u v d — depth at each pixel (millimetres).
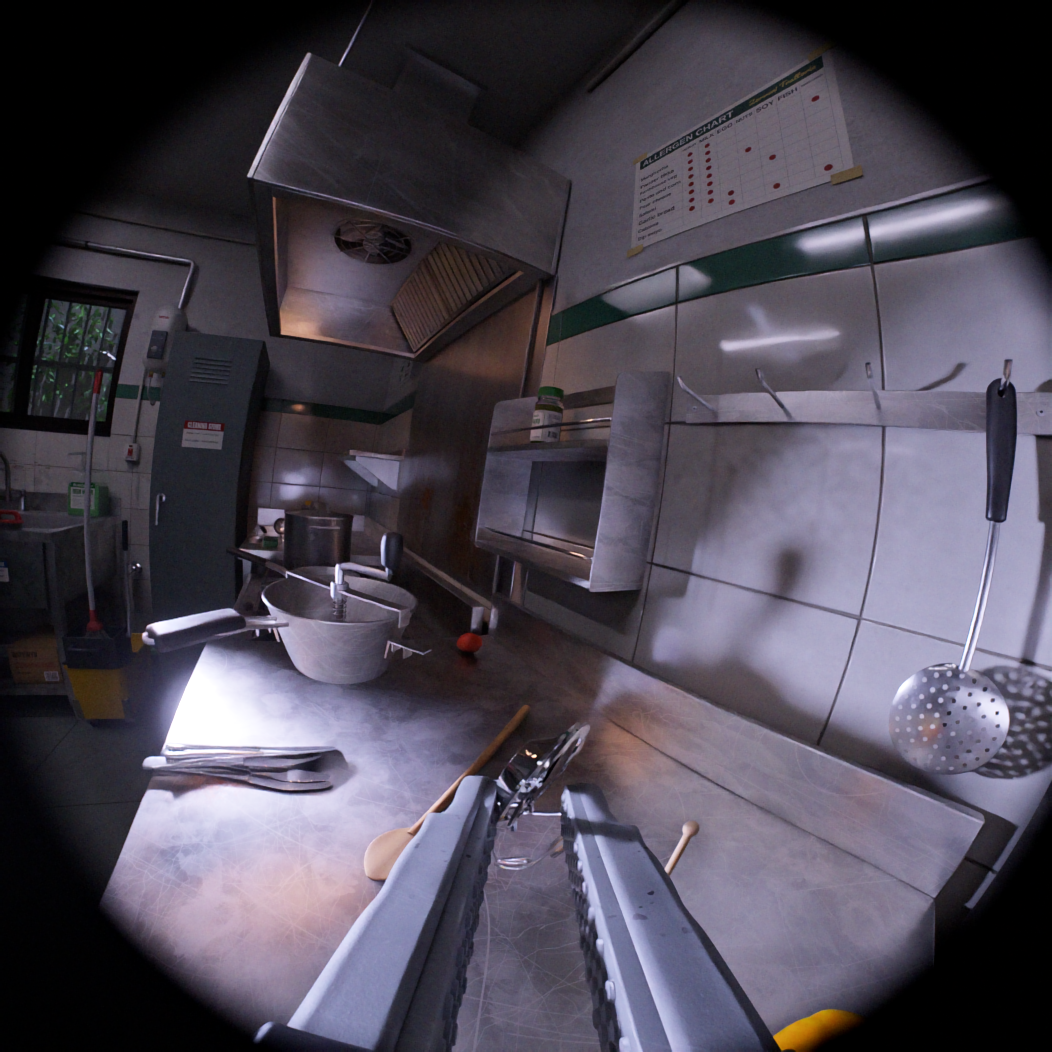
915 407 251
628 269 599
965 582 216
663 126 495
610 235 637
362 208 512
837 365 322
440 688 581
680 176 479
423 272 1062
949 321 212
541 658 700
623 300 602
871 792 239
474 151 587
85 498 818
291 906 162
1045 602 157
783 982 133
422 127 508
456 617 928
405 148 506
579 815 79
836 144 262
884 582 286
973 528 212
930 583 245
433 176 559
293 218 720
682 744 442
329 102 392
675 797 368
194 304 1337
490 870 249
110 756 783
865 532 306
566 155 782
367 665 420
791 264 349
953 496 228
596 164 672
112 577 1259
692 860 267
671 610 512
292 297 1140
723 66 362
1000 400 164
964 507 219
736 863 256
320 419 1955
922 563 253
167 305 1145
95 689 835
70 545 878
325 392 1945
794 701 353
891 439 279
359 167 473
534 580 777
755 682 398
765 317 392
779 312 374
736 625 430
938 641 232
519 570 822
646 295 558
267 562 808
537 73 732
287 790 276
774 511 398
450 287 1020
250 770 277
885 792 228
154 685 1275
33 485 964
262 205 446
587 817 78
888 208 235
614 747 476
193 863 159
